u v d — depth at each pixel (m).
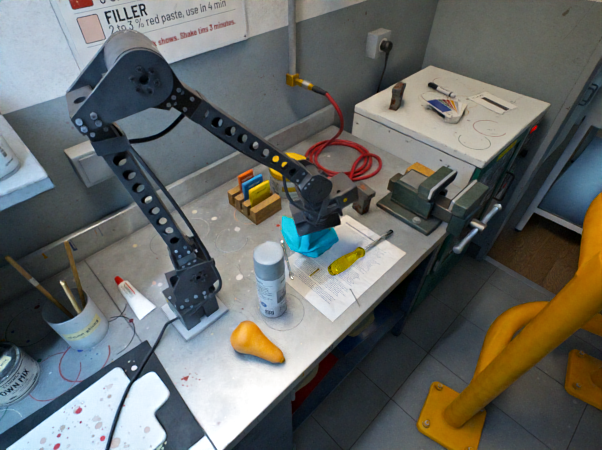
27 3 0.634
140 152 0.936
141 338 0.792
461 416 1.341
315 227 0.884
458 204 0.889
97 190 0.907
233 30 0.930
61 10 0.666
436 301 1.888
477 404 1.233
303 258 0.946
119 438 0.642
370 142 1.416
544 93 1.427
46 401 0.701
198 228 1.030
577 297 0.773
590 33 1.240
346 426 1.474
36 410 0.689
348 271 0.915
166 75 0.438
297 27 1.082
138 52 0.408
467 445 1.393
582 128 1.718
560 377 1.603
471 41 1.526
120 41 0.427
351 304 0.848
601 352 1.682
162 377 0.728
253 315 0.830
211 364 0.750
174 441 0.646
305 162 0.737
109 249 0.977
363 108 1.356
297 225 0.881
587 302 0.760
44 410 0.685
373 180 1.176
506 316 1.378
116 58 0.407
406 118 1.298
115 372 0.727
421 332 1.765
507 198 1.761
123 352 0.770
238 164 1.168
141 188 0.995
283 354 0.763
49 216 0.857
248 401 0.697
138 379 0.717
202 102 0.505
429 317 1.822
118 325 0.815
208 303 0.787
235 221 1.048
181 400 0.696
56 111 0.753
